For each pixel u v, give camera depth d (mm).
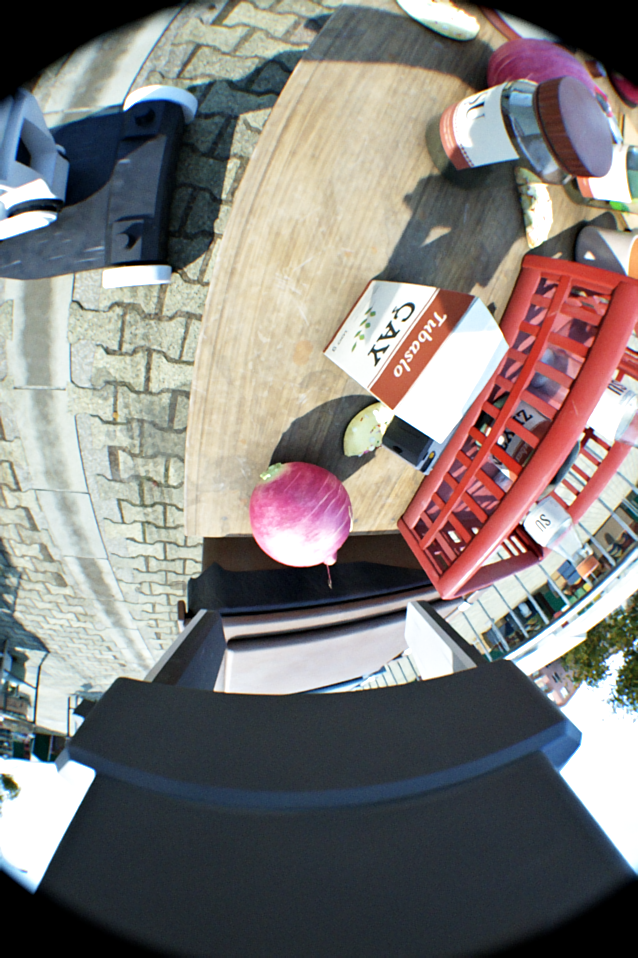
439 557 553
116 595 1489
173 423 978
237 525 316
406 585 437
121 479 1034
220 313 174
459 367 127
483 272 202
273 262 161
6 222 171
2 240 237
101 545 1202
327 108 84
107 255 420
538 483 214
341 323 206
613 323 131
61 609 1405
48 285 482
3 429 663
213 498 280
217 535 316
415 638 102
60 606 1380
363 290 193
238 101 307
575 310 162
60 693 2636
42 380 657
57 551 1118
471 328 114
